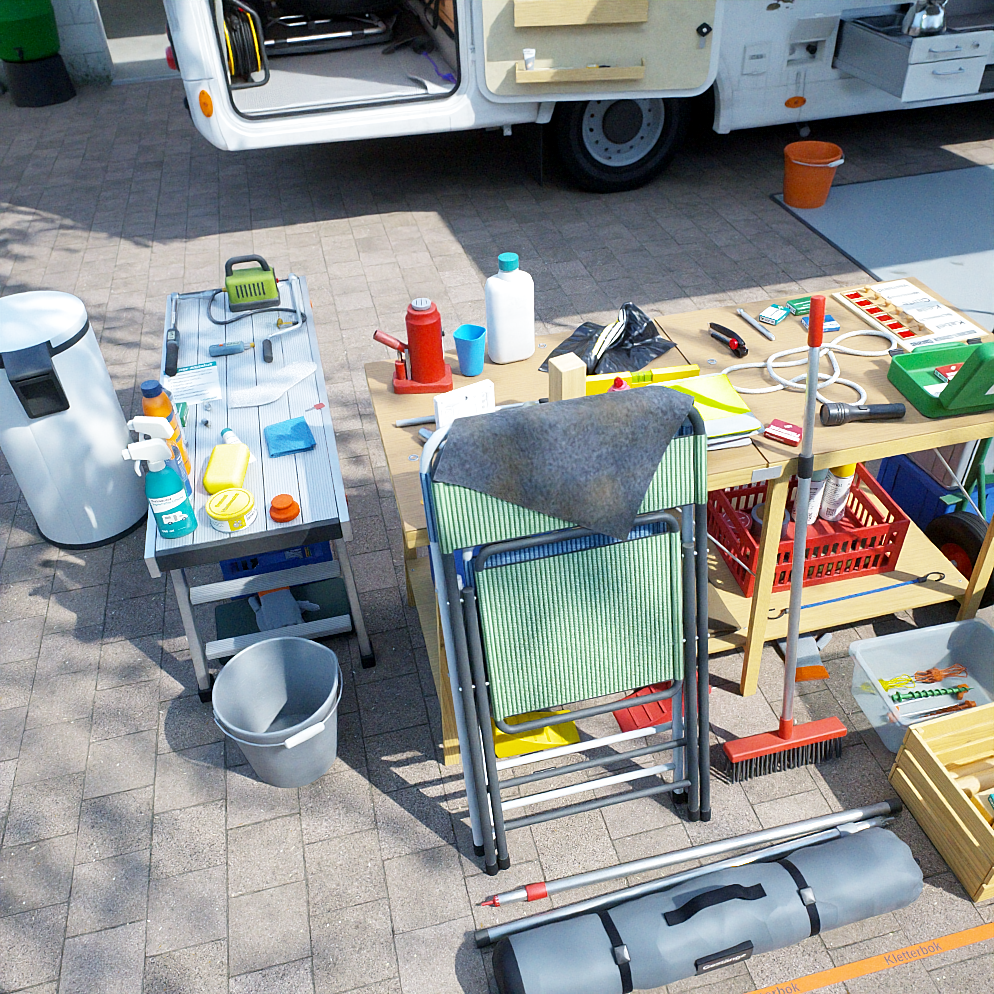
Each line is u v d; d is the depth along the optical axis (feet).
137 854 6.483
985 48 12.999
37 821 6.722
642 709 7.215
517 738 6.865
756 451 5.749
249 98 13.885
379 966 5.817
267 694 7.132
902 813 6.491
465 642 5.501
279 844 6.500
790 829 6.333
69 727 7.373
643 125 15.166
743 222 14.528
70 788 6.928
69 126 19.934
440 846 6.442
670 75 13.182
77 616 8.340
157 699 7.558
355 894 6.192
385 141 18.300
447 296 12.961
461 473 5.063
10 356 7.624
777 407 6.117
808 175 14.417
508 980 5.337
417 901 6.135
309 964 5.843
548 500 5.246
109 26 27.593
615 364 6.463
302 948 5.923
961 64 13.062
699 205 15.137
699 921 5.534
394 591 8.423
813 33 14.198
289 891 6.225
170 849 6.504
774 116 14.953
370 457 10.051
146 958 5.917
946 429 5.853
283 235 14.870
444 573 5.311
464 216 15.175
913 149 16.751
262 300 9.311
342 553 7.207
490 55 13.068
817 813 6.516
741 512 7.940
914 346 6.599
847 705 7.231
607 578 5.550
